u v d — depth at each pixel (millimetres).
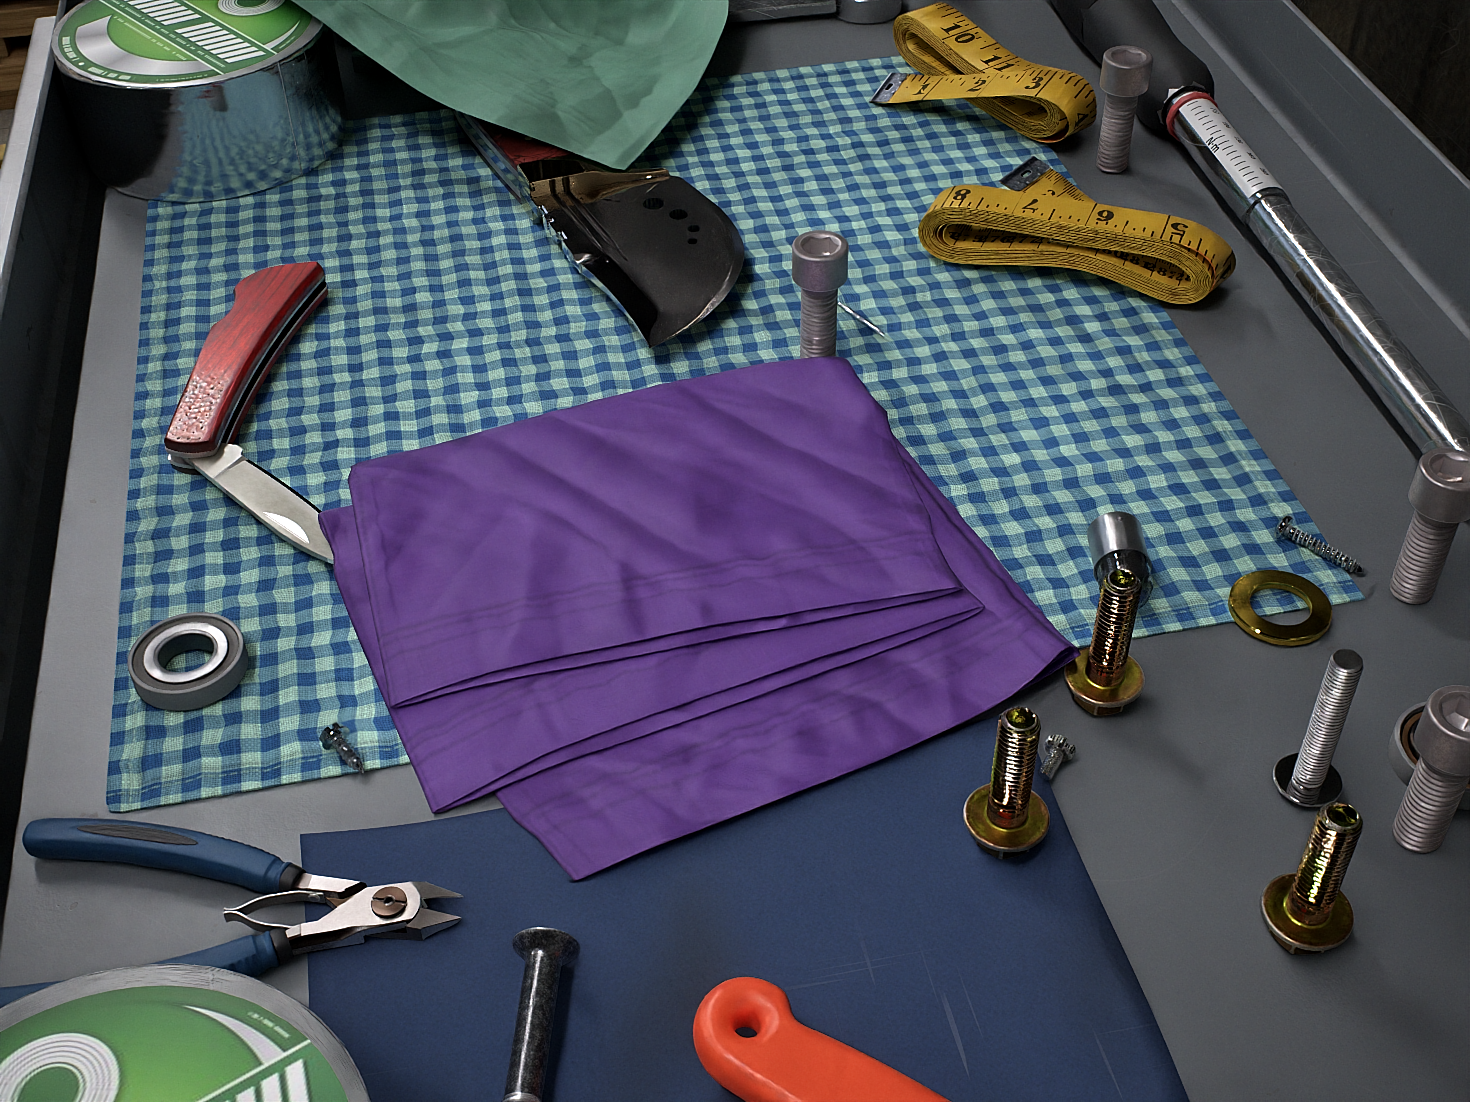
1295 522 505
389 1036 383
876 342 574
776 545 488
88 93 624
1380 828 423
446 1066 378
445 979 394
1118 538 477
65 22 652
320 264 614
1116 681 445
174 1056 326
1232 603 476
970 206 591
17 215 566
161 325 587
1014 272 603
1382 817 425
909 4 763
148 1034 330
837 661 458
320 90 652
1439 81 769
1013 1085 372
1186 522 505
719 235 604
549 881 414
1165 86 656
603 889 412
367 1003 390
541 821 424
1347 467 524
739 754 437
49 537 510
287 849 423
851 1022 384
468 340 578
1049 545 499
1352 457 528
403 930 400
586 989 391
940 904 407
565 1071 376
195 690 451
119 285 608
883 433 520
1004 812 407
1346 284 561
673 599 472
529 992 379
